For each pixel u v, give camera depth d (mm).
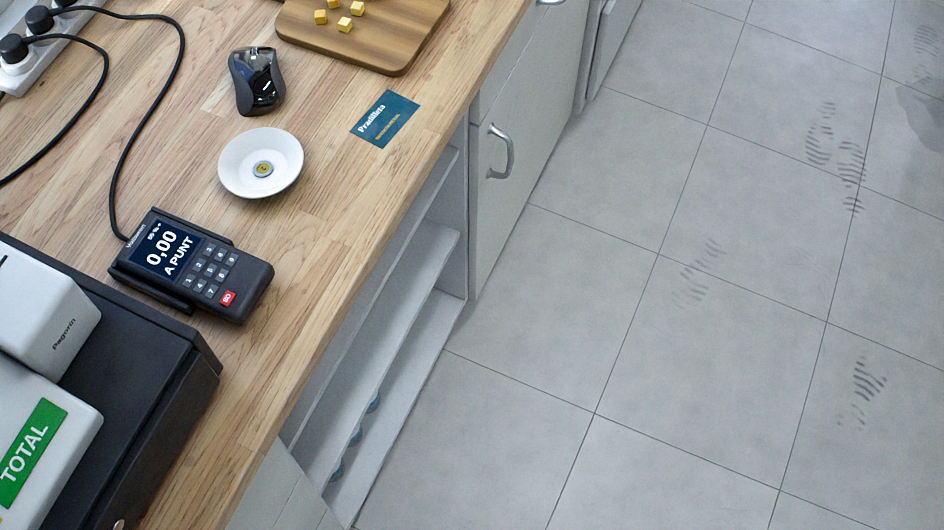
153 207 962
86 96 1078
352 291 950
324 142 1039
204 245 923
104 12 1116
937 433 1788
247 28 1135
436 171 1311
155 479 801
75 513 710
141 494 783
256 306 930
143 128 1050
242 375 890
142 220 954
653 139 2171
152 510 818
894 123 2220
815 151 2164
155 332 797
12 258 740
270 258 959
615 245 2016
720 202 2080
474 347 1886
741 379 1853
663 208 2069
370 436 1663
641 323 1918
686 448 1777
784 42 2356
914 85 2292
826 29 2389
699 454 1770
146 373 777
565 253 2004
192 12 1152
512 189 1729
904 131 2208
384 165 1023
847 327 1916
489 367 1864
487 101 1267
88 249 963
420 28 1114
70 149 1035
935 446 1773
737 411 1817
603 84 2259
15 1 1145
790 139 2182
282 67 1099
